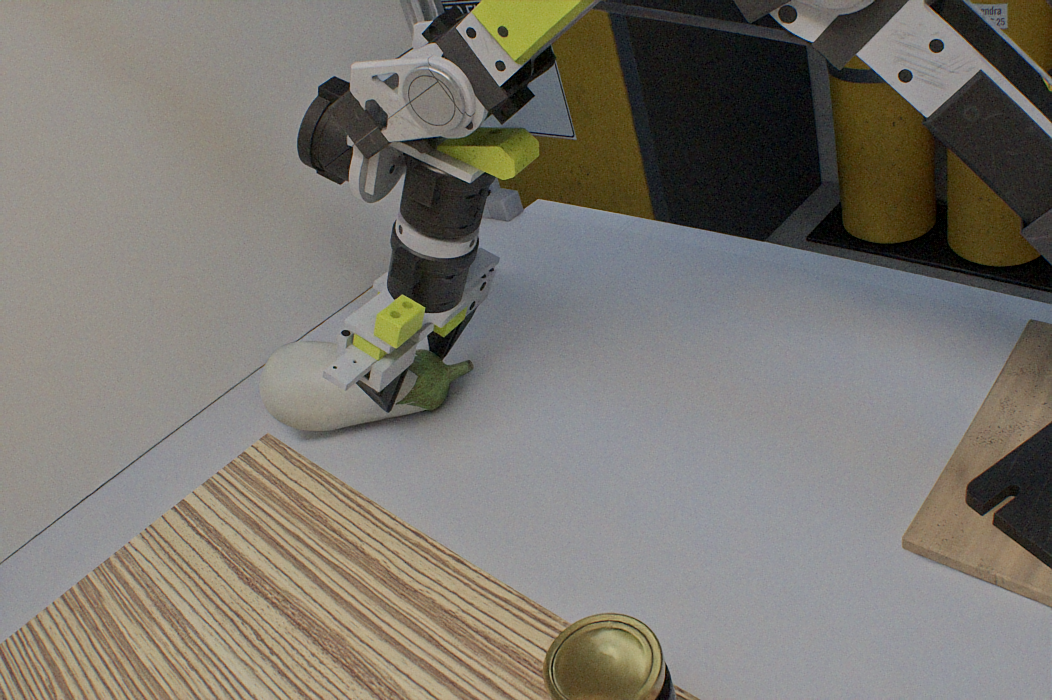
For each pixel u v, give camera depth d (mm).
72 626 603
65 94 640
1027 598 423
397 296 613
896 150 1819
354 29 814
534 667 480
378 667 508
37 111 628
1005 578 426
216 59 724
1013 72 354
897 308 649
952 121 355
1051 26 1472
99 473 741
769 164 2088
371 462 672
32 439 689
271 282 823
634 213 1911
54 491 714
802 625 454
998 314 610
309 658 526
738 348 664
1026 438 495
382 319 572
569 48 1741
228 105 744
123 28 658
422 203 544
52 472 709
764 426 587
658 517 548
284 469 693
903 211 1908
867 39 355
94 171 674
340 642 531
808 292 697
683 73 1754
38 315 670
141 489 725
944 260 1872
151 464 752
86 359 709
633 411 638
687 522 538
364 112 514
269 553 616
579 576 526
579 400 665
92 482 738
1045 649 396
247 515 658
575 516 568
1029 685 385
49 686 558
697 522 535
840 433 562
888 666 418
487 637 506
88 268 691
